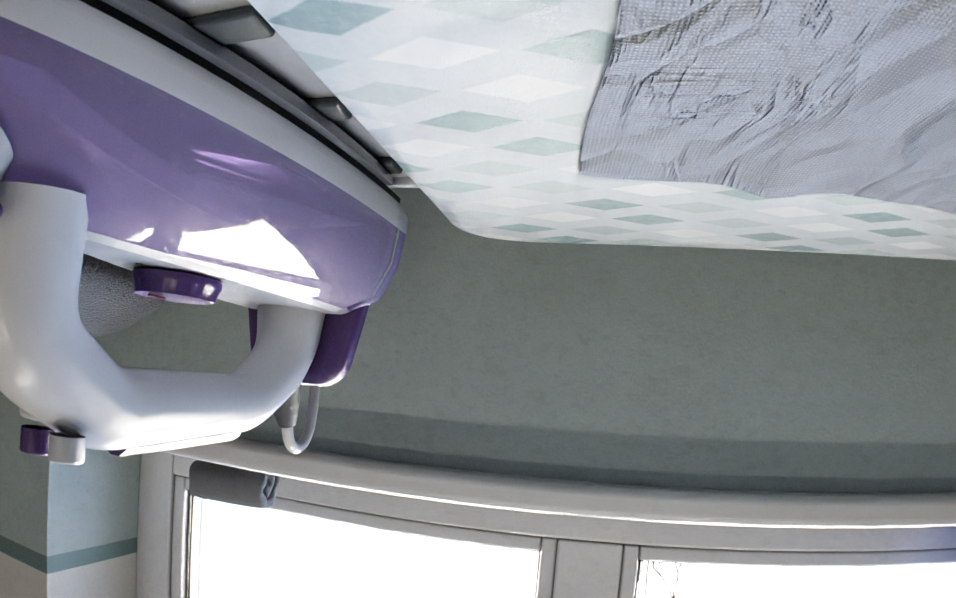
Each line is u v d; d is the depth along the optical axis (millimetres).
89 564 640
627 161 228
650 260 483
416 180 281
